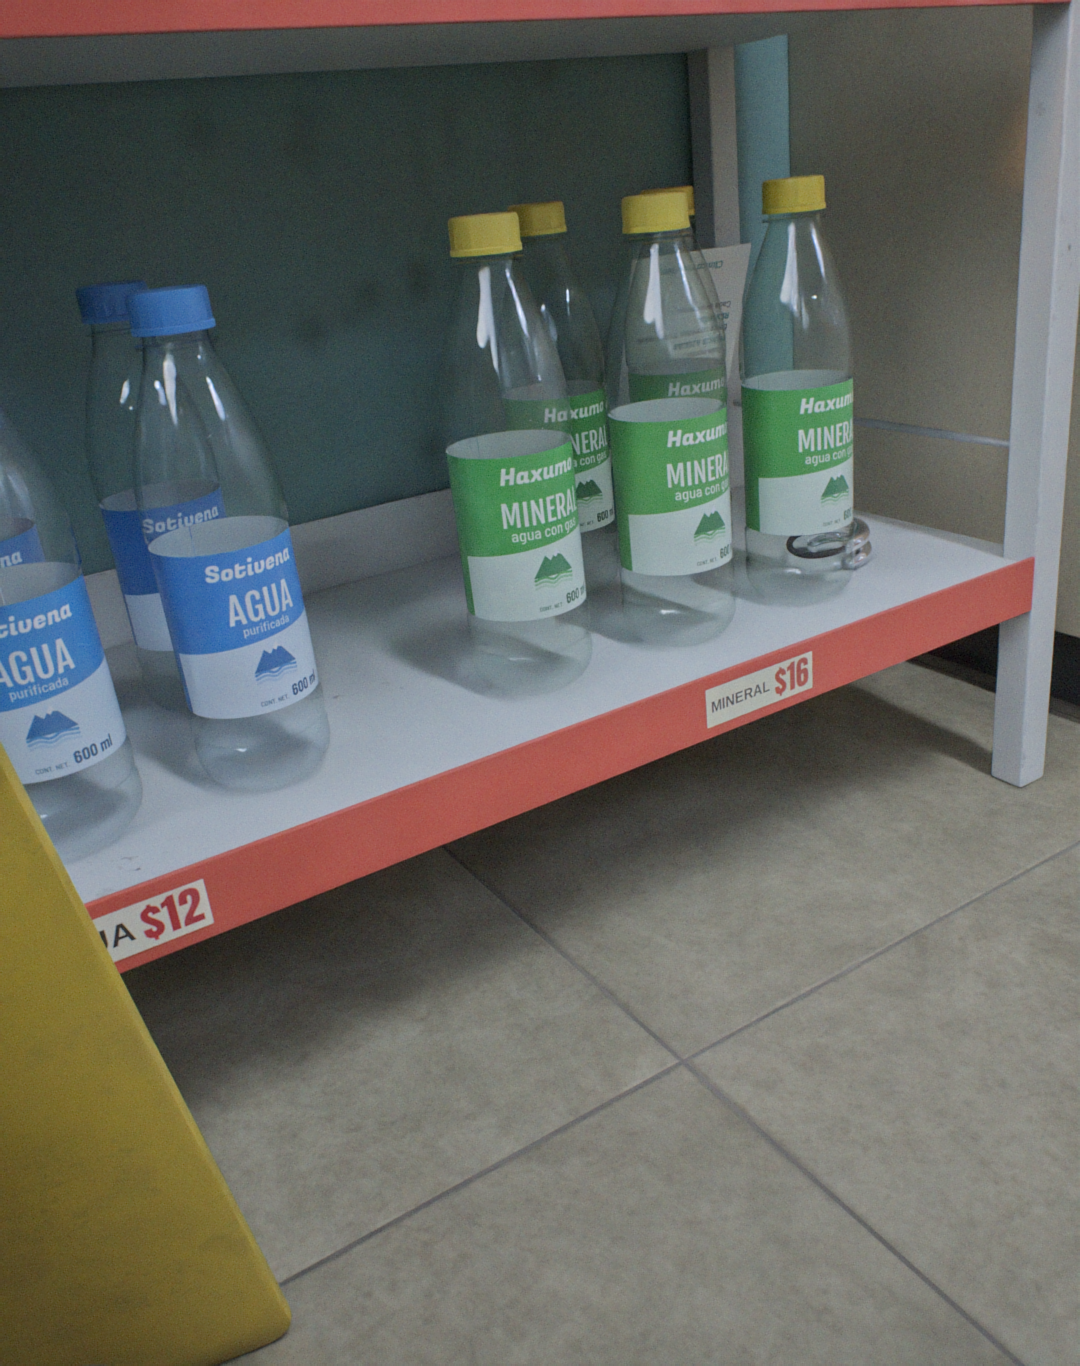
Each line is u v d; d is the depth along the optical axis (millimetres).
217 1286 417
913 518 940
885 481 954
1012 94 762
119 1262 384
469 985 655
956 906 678
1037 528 718
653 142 872
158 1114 346
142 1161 357
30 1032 305
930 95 814
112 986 308
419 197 788
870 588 719
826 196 920
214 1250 402
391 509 834
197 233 720
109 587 745
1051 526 724
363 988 662
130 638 761
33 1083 317
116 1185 359
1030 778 792
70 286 691
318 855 511
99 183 683
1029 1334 433
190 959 704
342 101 743
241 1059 617
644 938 678
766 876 724
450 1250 493
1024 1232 473
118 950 473
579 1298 466
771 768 851
